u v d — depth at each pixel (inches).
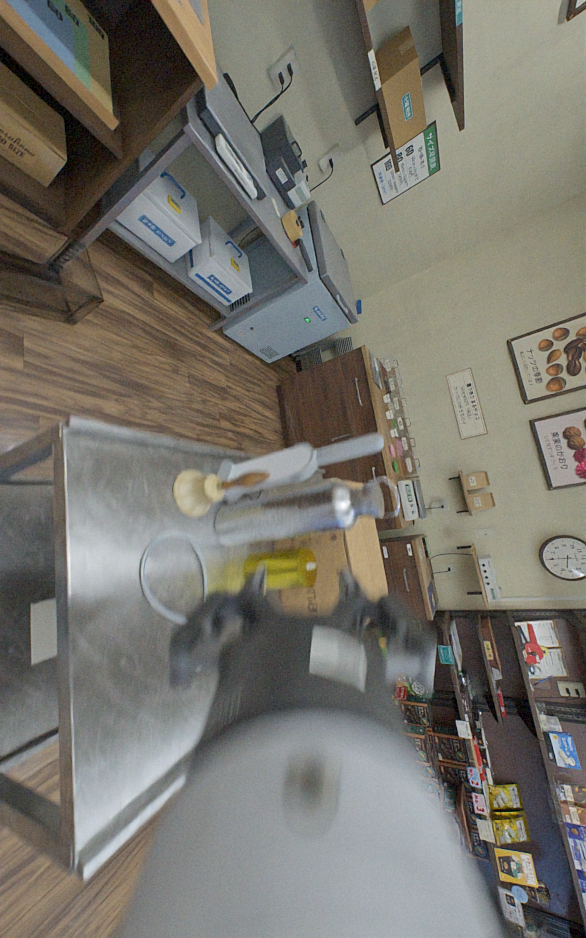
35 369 41.74
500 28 49.54
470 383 88.61
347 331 108.62
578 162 72.08
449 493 89.47
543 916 72.49
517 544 80.91
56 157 41.57
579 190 79.01
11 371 39.36
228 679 4.34
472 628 83.72
